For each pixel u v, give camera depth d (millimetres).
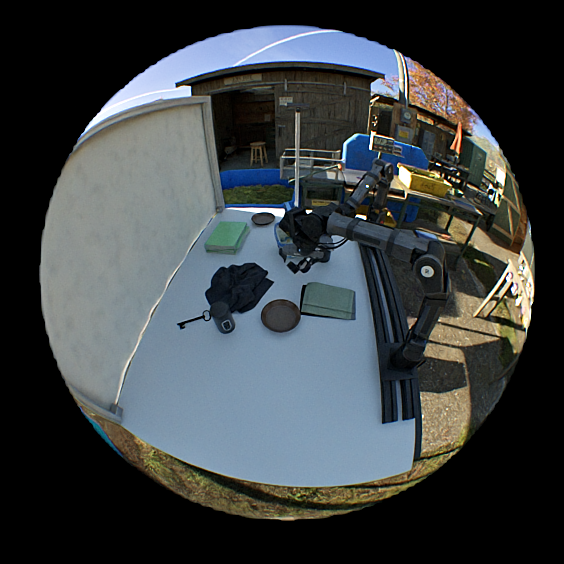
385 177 767
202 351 670
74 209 327
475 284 2004
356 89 3062
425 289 356
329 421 505
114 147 415
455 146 4317
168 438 427
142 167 599
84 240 397
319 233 477
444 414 1027
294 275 935
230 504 611
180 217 946
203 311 793
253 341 707
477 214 1683
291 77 3051
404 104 2585
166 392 545
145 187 648
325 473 381
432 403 1132
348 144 2201
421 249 338
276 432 485
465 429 808
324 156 4333
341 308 779
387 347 626
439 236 2372
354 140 2155
